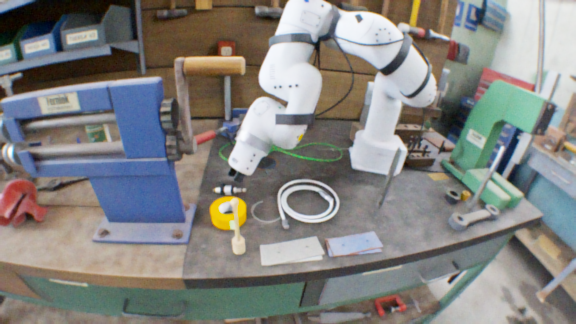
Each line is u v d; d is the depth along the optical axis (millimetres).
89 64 644
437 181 608
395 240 411
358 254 378
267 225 423
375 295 537
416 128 806
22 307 572
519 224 465
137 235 353
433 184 593
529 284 1156
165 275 310
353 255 378
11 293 340
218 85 801
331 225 437
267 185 528
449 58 1770
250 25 707
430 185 587
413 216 473
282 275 340
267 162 614
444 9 725
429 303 878
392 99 547
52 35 410
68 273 276
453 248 419
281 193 508
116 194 335
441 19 751
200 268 328
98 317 671
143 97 261
